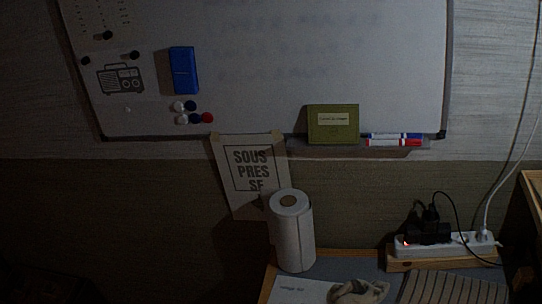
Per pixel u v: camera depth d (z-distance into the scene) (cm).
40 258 167.8
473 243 92.4
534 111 75.3
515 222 94.9
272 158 100.0
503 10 65.1
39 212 143.9
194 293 148.8
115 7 84.7
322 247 117.1
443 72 76.2
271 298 102.9
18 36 96.4
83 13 87.2
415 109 83.0
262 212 113.2
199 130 100.3
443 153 88.8
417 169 93.3
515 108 76.6
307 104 89.0
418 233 94.4
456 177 91.7
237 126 97.0
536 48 66.9
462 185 92.6
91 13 86.8
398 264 99.4
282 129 94.5
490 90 76.2
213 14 81.2
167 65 91.2
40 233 153.5
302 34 79.6
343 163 97.6
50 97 106.9
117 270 153.2
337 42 78.8
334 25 76.7
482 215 96.4
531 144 80.2
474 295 88.0
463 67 75.2
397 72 79.2
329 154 97.0
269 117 93.4
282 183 104.6
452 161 89.4
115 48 91.3
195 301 152.5
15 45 98.5
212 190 113.2
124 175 118.2
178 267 140.4
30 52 98.8
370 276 102.4
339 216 108.2
